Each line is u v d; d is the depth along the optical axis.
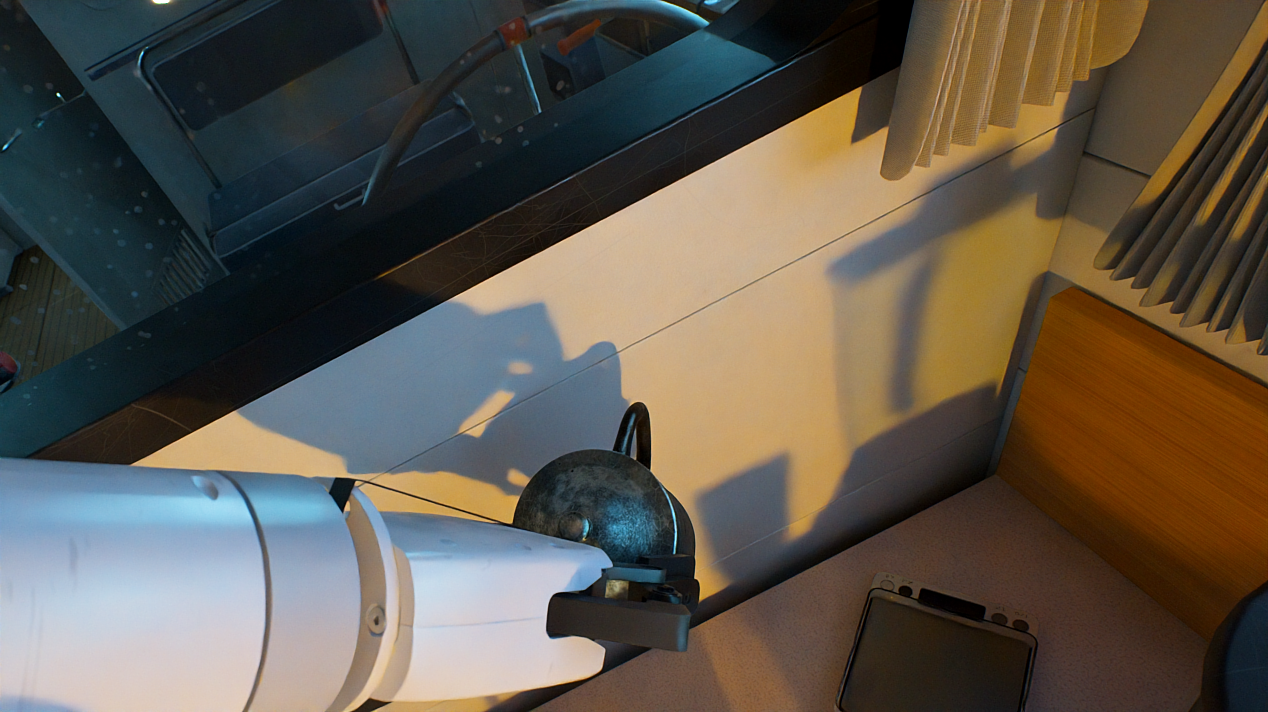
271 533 0.180
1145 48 0.353
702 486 0.504
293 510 0.191
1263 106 0.287
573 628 0.232
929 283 0.440
